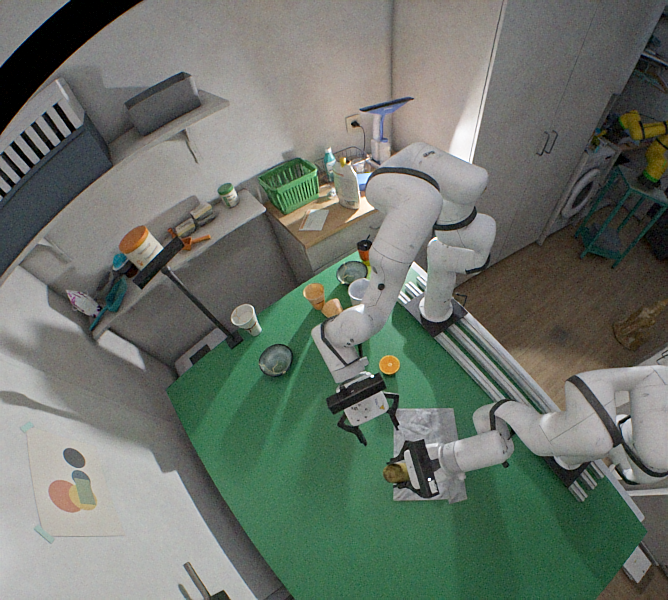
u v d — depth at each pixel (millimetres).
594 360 1996
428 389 975
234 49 437
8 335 373
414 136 1070
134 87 344
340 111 891
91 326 752
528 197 1497
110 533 466
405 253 453
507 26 446
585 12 408
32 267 493
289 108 759
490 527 892
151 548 560
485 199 1284
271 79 612
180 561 627
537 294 2088
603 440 402
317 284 948
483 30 482
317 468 897
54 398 473
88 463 506
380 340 1004
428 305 939
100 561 400
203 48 375
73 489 425
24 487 302
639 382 389
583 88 818
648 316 1744
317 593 815
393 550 859
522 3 366
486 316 2004
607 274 2218
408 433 938
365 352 990
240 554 909
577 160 1395
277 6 362
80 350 687
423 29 570
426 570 852
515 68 621
